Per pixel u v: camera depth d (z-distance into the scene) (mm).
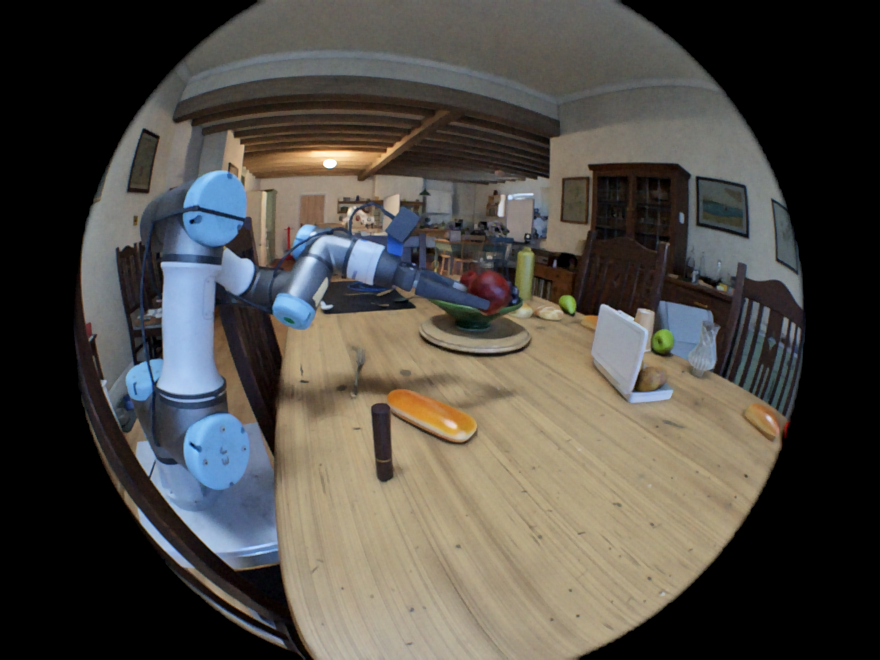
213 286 257
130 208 1413
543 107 3263
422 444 444
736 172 1379
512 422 505
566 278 3230
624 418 498
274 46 1753
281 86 2143
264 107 2656
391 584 217
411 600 199
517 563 244
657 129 2104
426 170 8209
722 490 253
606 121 2694
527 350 816
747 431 362
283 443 406
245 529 291
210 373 254
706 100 1306
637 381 550
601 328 685
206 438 224
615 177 2754
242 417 1564
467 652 134
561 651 109
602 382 641
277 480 332
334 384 596
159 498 140
